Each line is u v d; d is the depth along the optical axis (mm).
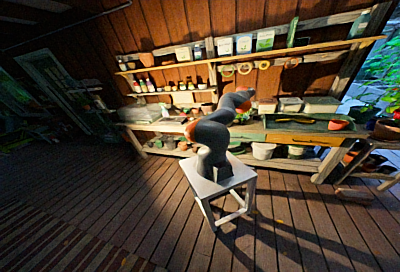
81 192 1694
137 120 1636
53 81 2622
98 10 1394
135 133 2799
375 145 979
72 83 1964
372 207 1156
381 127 948
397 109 913
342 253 917
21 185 1949
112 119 2699
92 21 1515
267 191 1409
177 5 1203
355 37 913
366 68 3788
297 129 1042
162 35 1404
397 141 940
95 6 1366
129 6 1315
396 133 911
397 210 1114
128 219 1306
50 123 3129
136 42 1539
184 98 1786
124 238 1158
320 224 1086
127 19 1406
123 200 1512
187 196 1465
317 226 1076
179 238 1113
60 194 1703
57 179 1979
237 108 889
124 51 1656
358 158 1111
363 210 1143
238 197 1259
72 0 1197
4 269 1049
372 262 864
